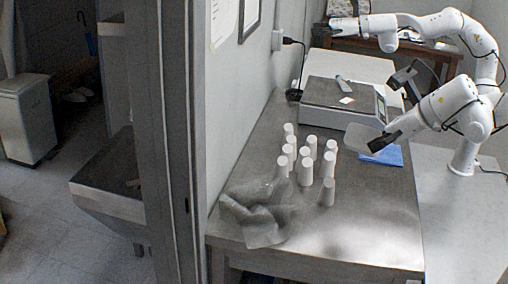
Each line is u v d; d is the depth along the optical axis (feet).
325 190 3.649
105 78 5.001
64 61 10.863
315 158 4.396
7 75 8.579
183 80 2.501
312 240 3.325
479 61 4.069
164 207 3.045
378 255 3.158
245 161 4.342
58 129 9.804
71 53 11.124
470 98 2.454
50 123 9.073
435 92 2.692
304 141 4.751
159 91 2.539
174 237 3.205
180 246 3.288
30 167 8.716
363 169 4.278
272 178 4.091
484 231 3.760
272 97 5.786
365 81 6.800
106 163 4.414
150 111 2.683
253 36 4.173
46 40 9.832
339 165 4.334
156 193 3.048
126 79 4.924
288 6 6.264
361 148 3.238
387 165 4.357
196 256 3.356
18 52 8.563
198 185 2.976
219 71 3.203
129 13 2.361
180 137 2.723
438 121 2.699
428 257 3.486
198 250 3.321
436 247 3.600
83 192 3.911
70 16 10.648
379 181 4.089
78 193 3.945
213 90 3.135
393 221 3.535
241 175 4.118
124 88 4.999
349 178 4.127
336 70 7.183
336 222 3.529
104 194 3.827
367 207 3.716
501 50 8.223
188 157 2.791
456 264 3.373
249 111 4.605
